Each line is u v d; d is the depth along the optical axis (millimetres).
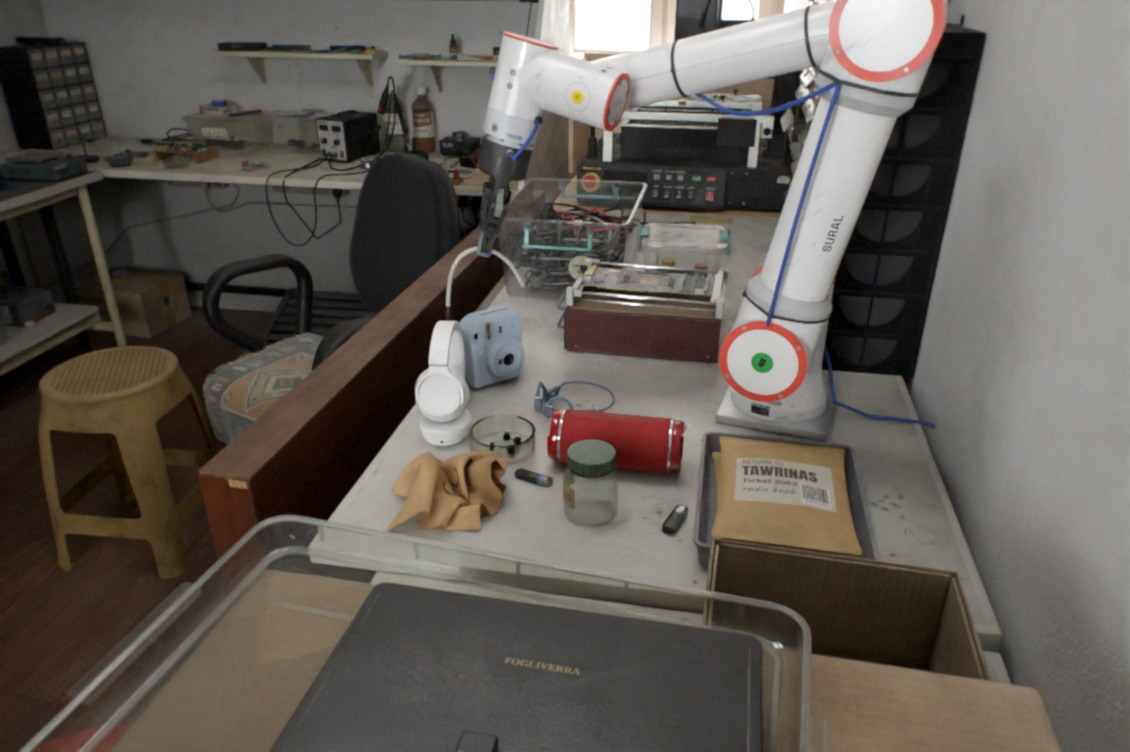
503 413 1316
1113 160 768
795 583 844
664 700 473
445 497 1054
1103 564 721
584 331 1501
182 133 3396
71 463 2568
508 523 1056
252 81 3244
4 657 1847
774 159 2473
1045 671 818
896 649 854
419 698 473
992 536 995
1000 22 1135
